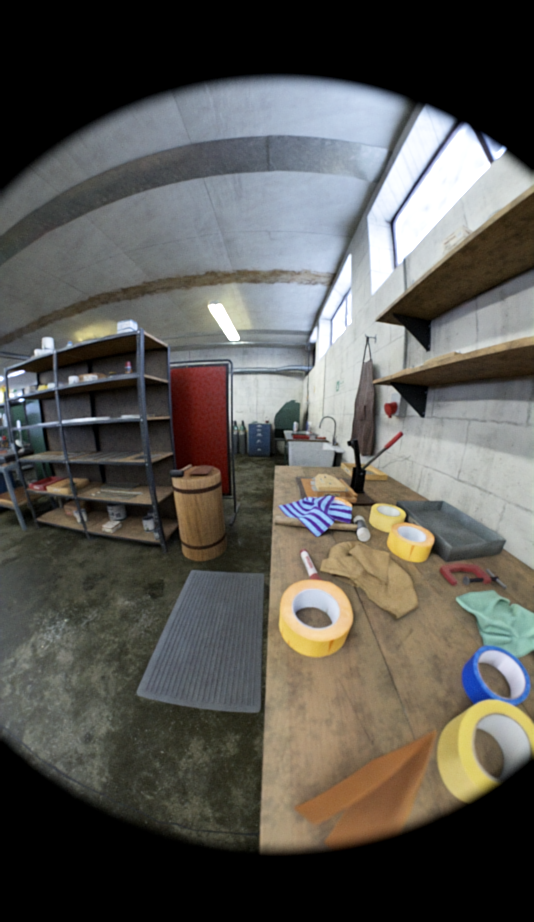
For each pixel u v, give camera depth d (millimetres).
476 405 571
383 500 816
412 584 349
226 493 2294
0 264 798
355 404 1628
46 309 1942
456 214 409
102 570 1275
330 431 2676
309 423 3696
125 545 1619
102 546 1549
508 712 84
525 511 387
